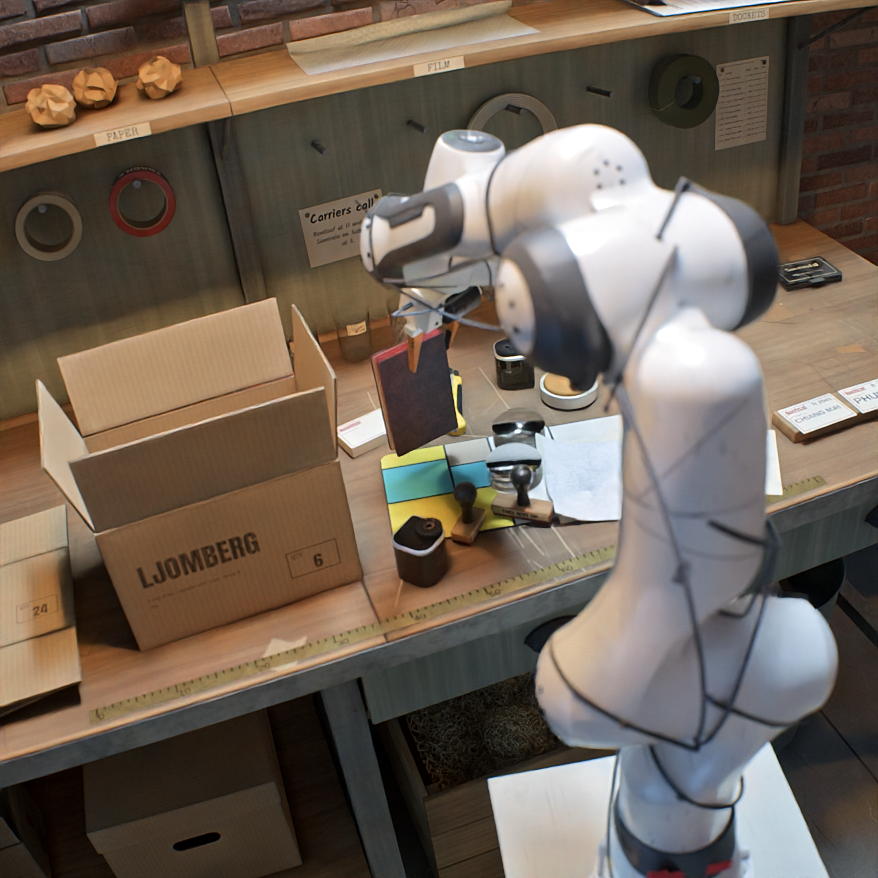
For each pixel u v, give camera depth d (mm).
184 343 1276
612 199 745
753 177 1978
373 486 1451
